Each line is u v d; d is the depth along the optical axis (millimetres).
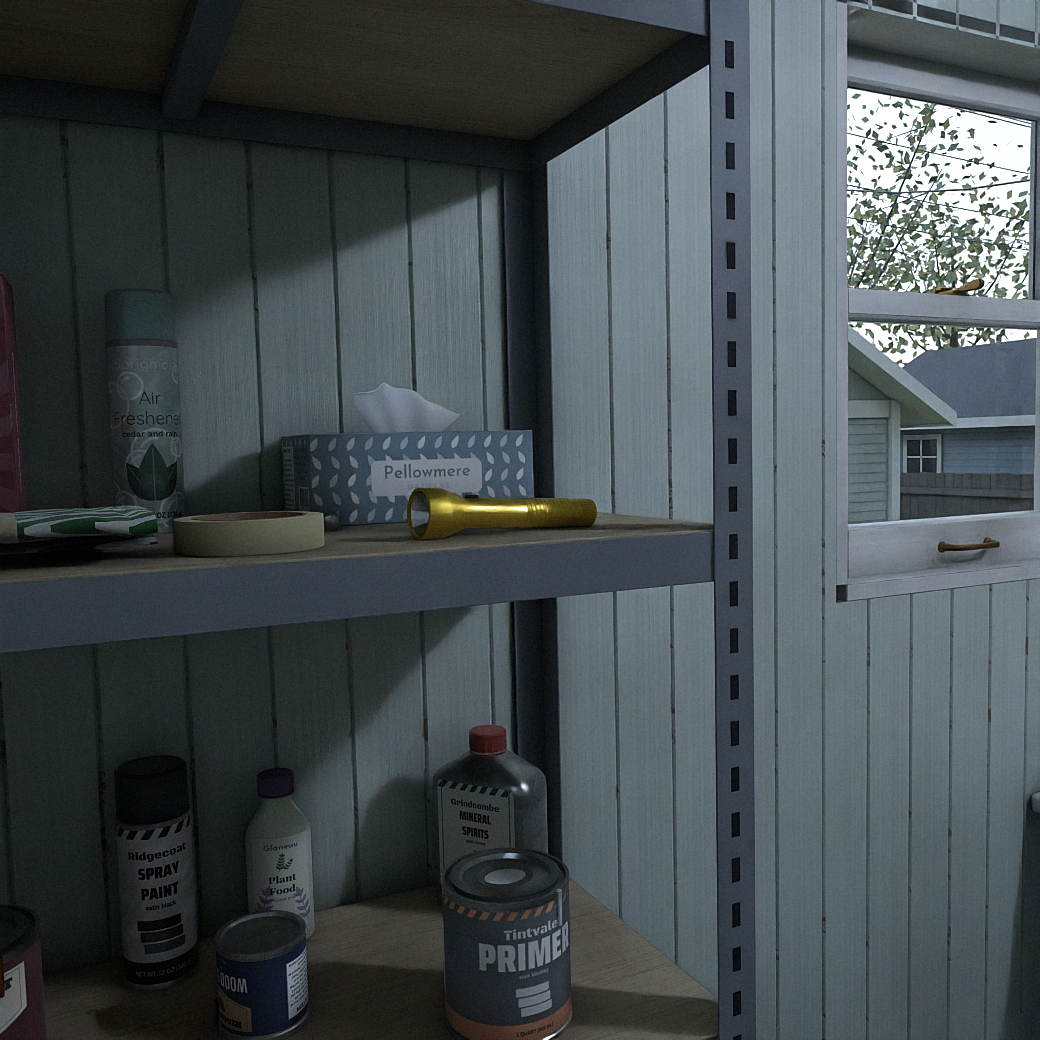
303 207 985
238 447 970
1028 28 1426
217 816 982
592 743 1171
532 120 1010
